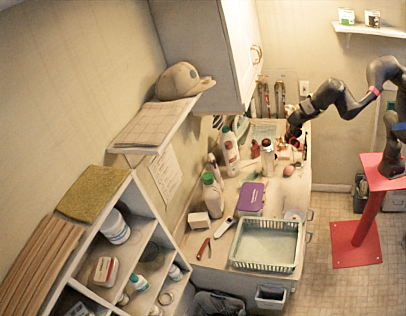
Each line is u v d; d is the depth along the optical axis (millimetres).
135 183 678
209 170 1619
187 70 930
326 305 1499
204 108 1264
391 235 1730
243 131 1881
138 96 949
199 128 1496
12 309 340
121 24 808
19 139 498
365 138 1830
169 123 813
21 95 491
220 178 1456
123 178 636
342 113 899
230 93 1118
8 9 394
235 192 1480
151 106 932
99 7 692
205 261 1168
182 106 879
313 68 1644
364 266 1627
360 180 2055
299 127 1150
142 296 765
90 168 709
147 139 765
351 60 1480
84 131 709
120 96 853
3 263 424
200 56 1041
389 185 1179
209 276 1236
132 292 783
